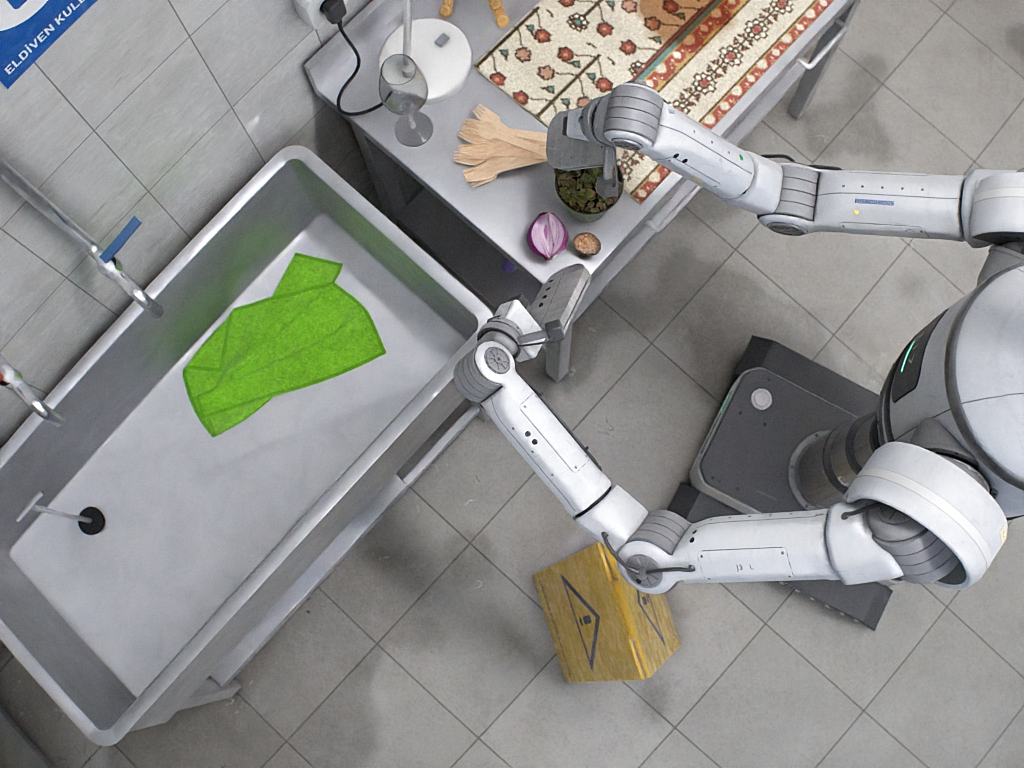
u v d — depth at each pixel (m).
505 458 2.686
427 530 2.651
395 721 2.555
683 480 2.671
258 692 2.570
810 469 2.295
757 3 1.986
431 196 2.596
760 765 2.524
